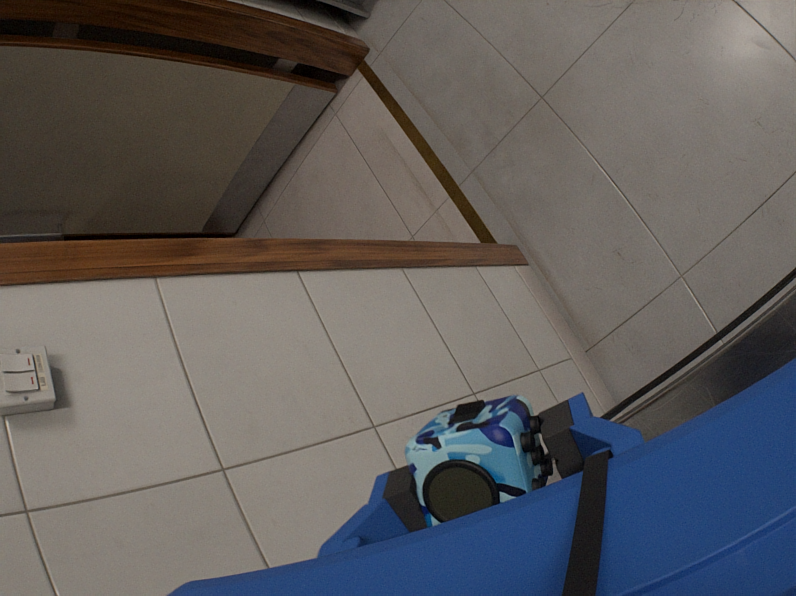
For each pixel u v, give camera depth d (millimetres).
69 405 504
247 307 756
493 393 977
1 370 440
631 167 1176
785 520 58
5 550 360
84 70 1236
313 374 755
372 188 1789
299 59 1646
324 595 105
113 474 493
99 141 1513
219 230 2325
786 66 844
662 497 80
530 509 99
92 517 448
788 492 61
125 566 438
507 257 1341
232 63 1550
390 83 1702
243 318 739
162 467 536
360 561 112
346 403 759
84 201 1714
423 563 101
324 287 880
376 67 1741
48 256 581
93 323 583
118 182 1732
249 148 1936
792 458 66
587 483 94
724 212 1019
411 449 144
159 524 492
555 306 1346
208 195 2070
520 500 105
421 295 1028
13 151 1318
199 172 1919
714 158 1021
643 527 77
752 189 962
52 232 1700
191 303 698
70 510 436
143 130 1582
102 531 445
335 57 1713
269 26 1464
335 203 1924
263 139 1926
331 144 1923
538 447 144
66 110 1322
